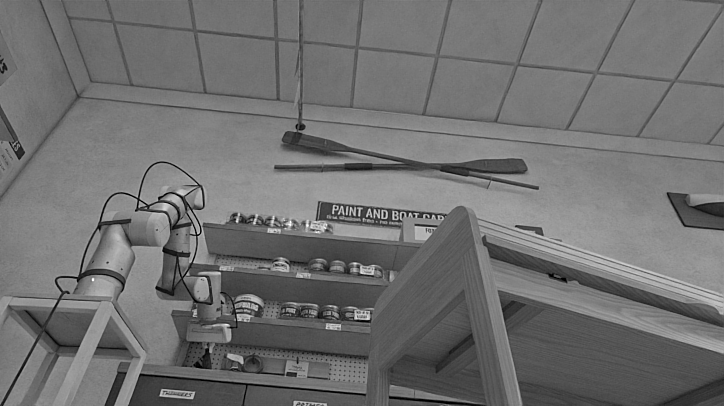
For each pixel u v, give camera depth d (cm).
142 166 337.2
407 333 109.1
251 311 243.4
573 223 333.5
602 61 345.1
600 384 136.2
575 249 105.9
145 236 162.2
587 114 377.8
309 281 253.6
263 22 337.6
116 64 369.4
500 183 355.1
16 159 318.8
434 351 127.4
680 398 138.6
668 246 326.1
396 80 365.4
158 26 345.3
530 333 117.6
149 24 344.5
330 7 326.9
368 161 359.8
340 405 176.0
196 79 375.1
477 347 80.8
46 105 345.0
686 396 137.1
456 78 361.2
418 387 125.2
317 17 332.6
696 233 336.5
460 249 96.9
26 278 270.4
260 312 248.2
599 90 361.7
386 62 354.8
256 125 377.8
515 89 365.1
